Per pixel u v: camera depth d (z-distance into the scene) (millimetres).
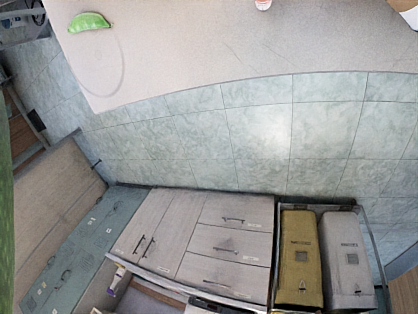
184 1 130
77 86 1215
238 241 1002
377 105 641
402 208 932
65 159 1458
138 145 1455
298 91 771
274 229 1408
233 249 967
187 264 956
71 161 1520
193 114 1072
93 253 1185
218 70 169
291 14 112
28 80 1370
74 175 1551
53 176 1339
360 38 101
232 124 1030
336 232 927
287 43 130
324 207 1080
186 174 1502
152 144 1386
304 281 776
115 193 1793
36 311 773
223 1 122
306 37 120
